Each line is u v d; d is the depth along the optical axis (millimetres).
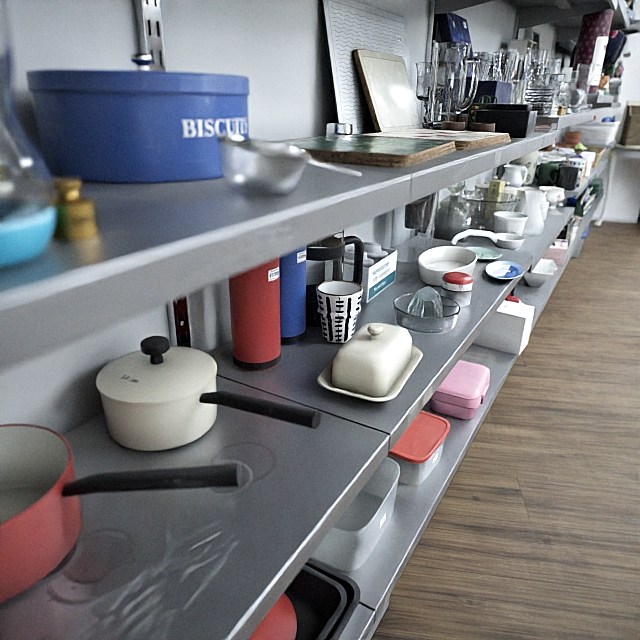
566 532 1355
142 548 488
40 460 542
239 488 565
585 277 3316
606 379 2104
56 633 410
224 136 355
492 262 1362
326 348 882
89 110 420
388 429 670
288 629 736
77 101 420
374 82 1058
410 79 1281
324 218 398
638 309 2819
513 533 1350
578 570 1246
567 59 3487
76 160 441
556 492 1493
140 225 306
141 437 606
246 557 481
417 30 1333
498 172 2455
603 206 4641
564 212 2149
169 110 429
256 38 820
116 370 632
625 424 1813
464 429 1222
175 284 276
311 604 785
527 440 1719
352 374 731
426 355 864
